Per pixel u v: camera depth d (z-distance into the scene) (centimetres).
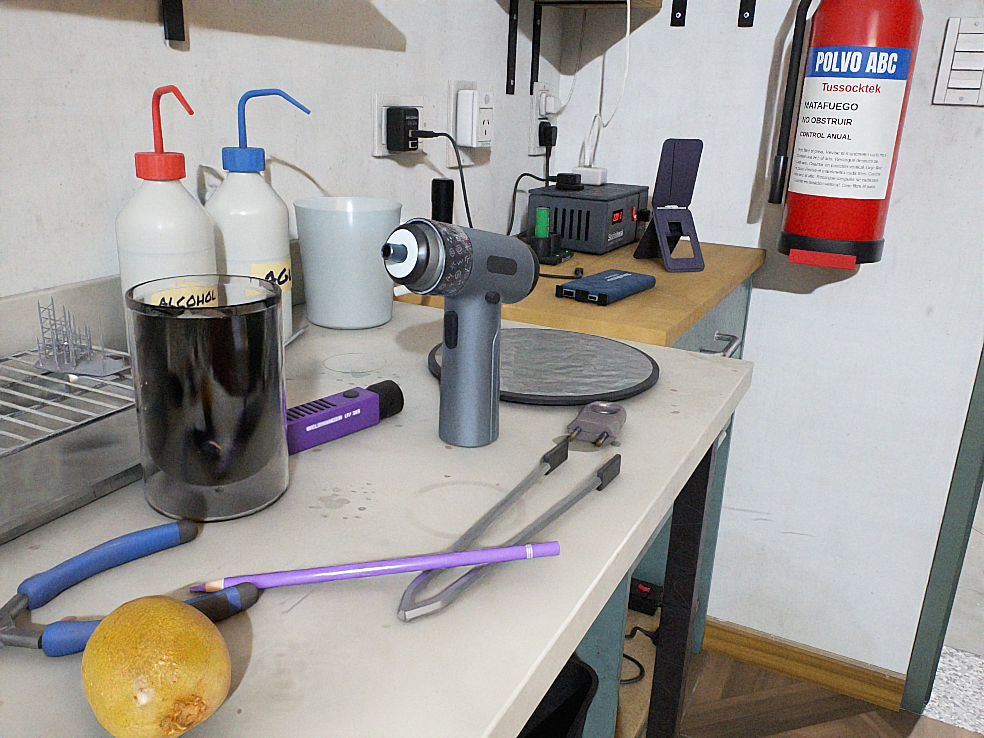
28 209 63.5
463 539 42.9
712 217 142.5
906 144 126.6
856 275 134.6
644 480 52.1
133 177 71.5
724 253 132.5
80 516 45.0
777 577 154.2
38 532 43.2
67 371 53.5
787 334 141.9
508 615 38.0
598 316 90.9
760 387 146.4
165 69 72.5
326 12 89.9
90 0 65.1
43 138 63.6
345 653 35.0
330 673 33.8
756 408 147.7
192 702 28.8
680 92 139.5
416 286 50.1
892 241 130.9
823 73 115.0
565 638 37.8
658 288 105.7
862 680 150.7
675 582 82.1
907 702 149.2
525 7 131.5
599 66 144.5
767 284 141.3
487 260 51.5
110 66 67.6
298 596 38.8
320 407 55.2
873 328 135.5
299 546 43.0
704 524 80.3
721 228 142.3
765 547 153.7
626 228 132.6
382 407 58.5
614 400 65.8
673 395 67.4
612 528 46.1
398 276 49.1
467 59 118.3
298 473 51.1
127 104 69.7
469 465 53.2
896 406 137.0
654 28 138.7
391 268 49.5
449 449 55.4
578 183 129.8
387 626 36.9
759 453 149.6
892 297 133.0
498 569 41.7
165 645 28.8
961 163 124.0
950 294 129.2
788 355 142.8
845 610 150.0
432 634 36.5
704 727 143.4
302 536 43.9
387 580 40.3
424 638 36.2
